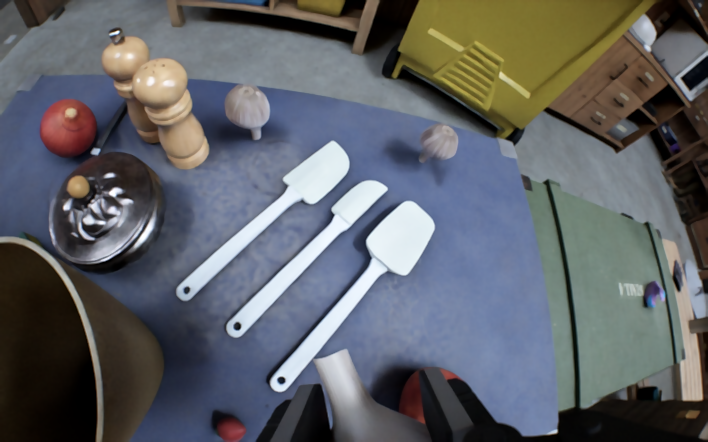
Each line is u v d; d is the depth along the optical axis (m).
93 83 0.284
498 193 0.409
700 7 0.796
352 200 0.313
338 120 0.375
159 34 1.119
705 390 0.894
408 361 0.270
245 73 1.154
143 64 0.180
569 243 0.549
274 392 0.223
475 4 0.894
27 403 0.090
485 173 0.419
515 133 1.290
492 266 0.350
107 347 0.092
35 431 0.082
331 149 0.341
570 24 0.769
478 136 0.453
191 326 0.224
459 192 0.385
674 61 1.197
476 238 0.360
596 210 0.665
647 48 1.111
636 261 0.651
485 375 0.285
